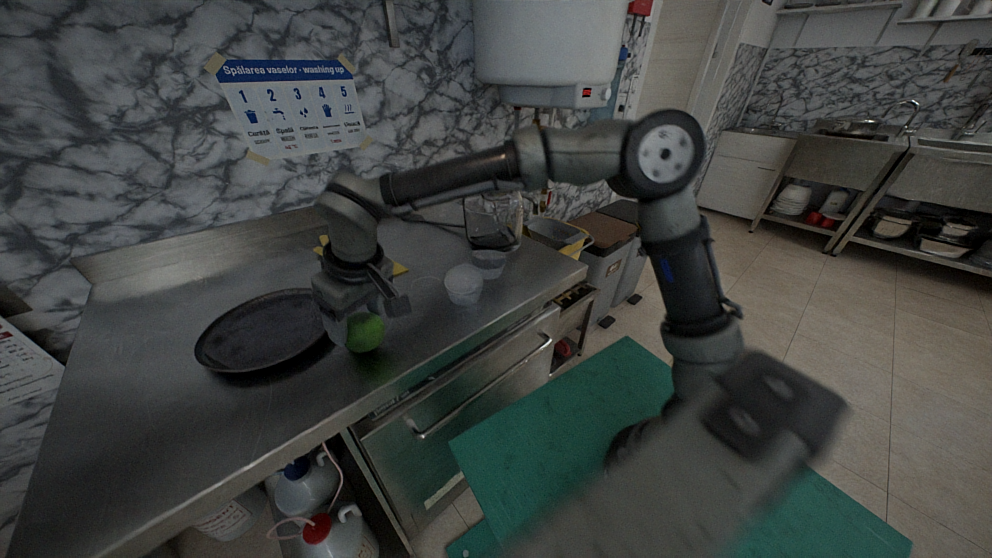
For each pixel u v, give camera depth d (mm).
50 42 518
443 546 1002
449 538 1020
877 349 1757
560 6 701
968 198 2054
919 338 1837
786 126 3060
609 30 765
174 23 594
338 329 413
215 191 742
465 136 1138
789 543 438
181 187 700
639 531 73
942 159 2059
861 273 2437
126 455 370
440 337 541
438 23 908
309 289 619
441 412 687
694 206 286
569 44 743
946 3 2144
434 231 893
